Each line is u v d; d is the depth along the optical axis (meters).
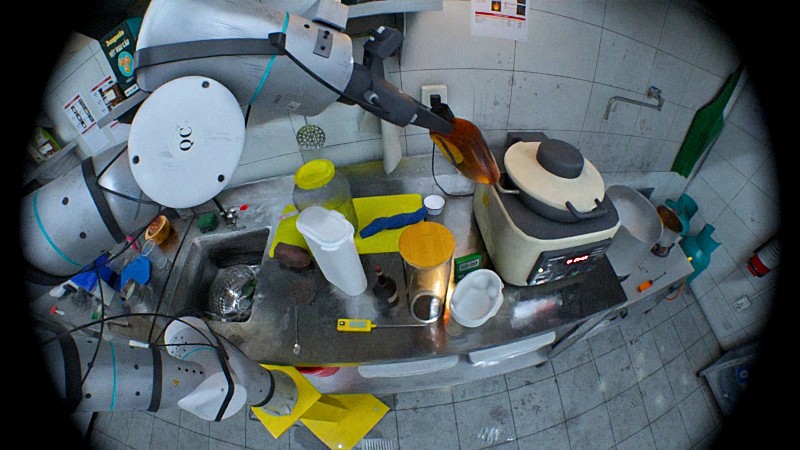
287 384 0.645
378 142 0.977
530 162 0.645
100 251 0.156
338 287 0.769
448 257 0.474
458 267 0.724
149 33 0.089
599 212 0.507
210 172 0.157
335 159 1.012
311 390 0.666
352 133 0.937
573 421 0.957
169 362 0.266
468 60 0.758
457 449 0.988
